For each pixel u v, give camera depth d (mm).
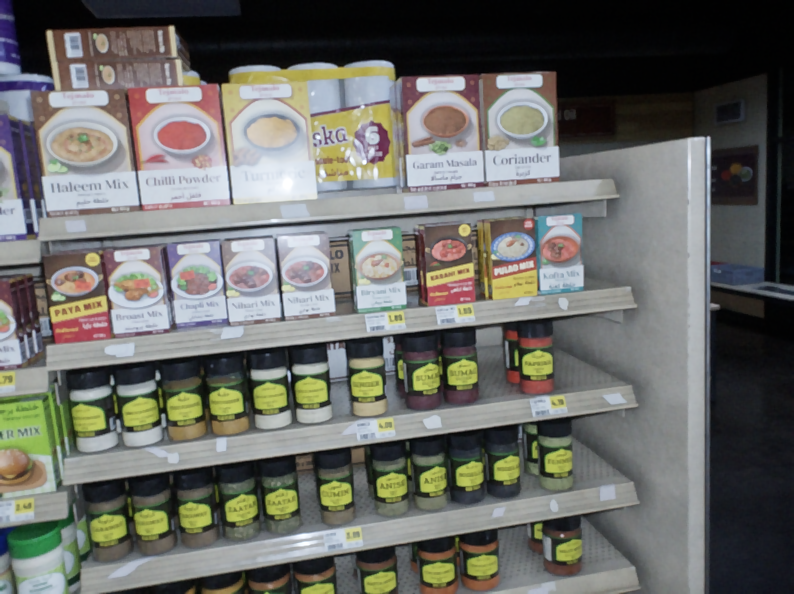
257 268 1007
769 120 7596
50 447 994
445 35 6647
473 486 1128
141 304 982
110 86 1007
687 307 1013
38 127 972
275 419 1047
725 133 8332
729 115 8183
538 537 1260
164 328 994
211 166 1024
